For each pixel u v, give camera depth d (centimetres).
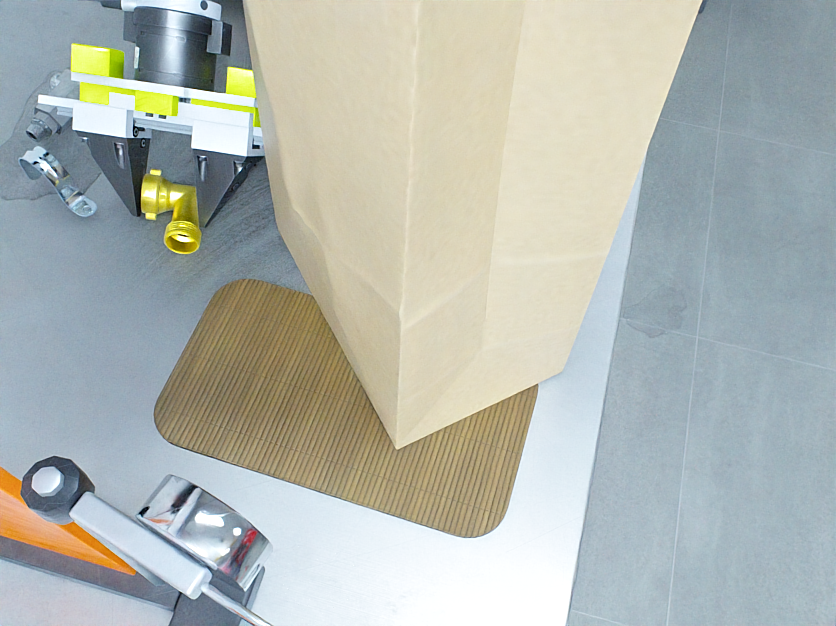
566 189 38.6
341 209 38.4
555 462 53.0
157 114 57.4
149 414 54.1
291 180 41.7
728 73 199.6
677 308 163.4
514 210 39.9
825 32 208.5
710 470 145.5
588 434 54.1
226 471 52.2
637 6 29.7
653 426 149.7
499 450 52.9
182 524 29.1
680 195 178.9
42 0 75.6
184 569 30.3
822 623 132.2
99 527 31.0
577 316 49.2
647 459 146.3
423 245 36.3
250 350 56.3
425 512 50.6
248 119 55.4
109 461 52.3
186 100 57.3
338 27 29.0
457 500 51.1
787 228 174.8
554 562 49.7
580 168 37.4
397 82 28.4
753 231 174.1
